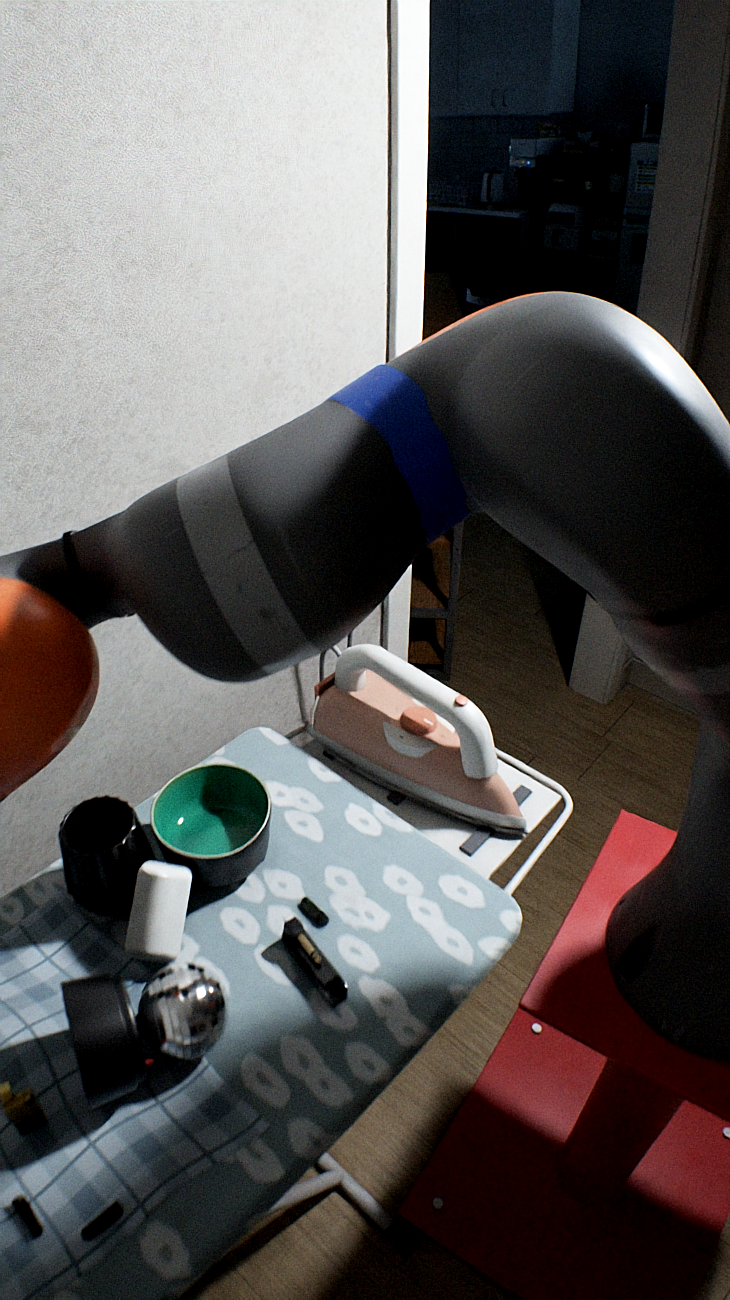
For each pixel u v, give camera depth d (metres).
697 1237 1.087
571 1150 1.132
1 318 0.602
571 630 2.499
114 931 0.722
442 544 2.096
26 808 0.811
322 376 0.885
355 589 0.420
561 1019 0.783
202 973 0.612
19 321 0.613
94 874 0.688
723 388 1.734
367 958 0.686
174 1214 0.516
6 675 0.428
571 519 0.363
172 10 0.596
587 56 4.397
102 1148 0.557
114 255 0.650
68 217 0.608
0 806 0.785
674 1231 1.102
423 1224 1.158
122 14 0.570
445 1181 1.213
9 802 0.792
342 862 0.775
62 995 0.620
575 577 0.412
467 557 2.914
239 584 0.408
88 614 0.562
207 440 0.799
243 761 0.900
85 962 0.695
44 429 0.665
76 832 0.738
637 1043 0.753
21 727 0.442
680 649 0.470
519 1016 1.452
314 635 0.430
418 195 0.866
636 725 2.119
